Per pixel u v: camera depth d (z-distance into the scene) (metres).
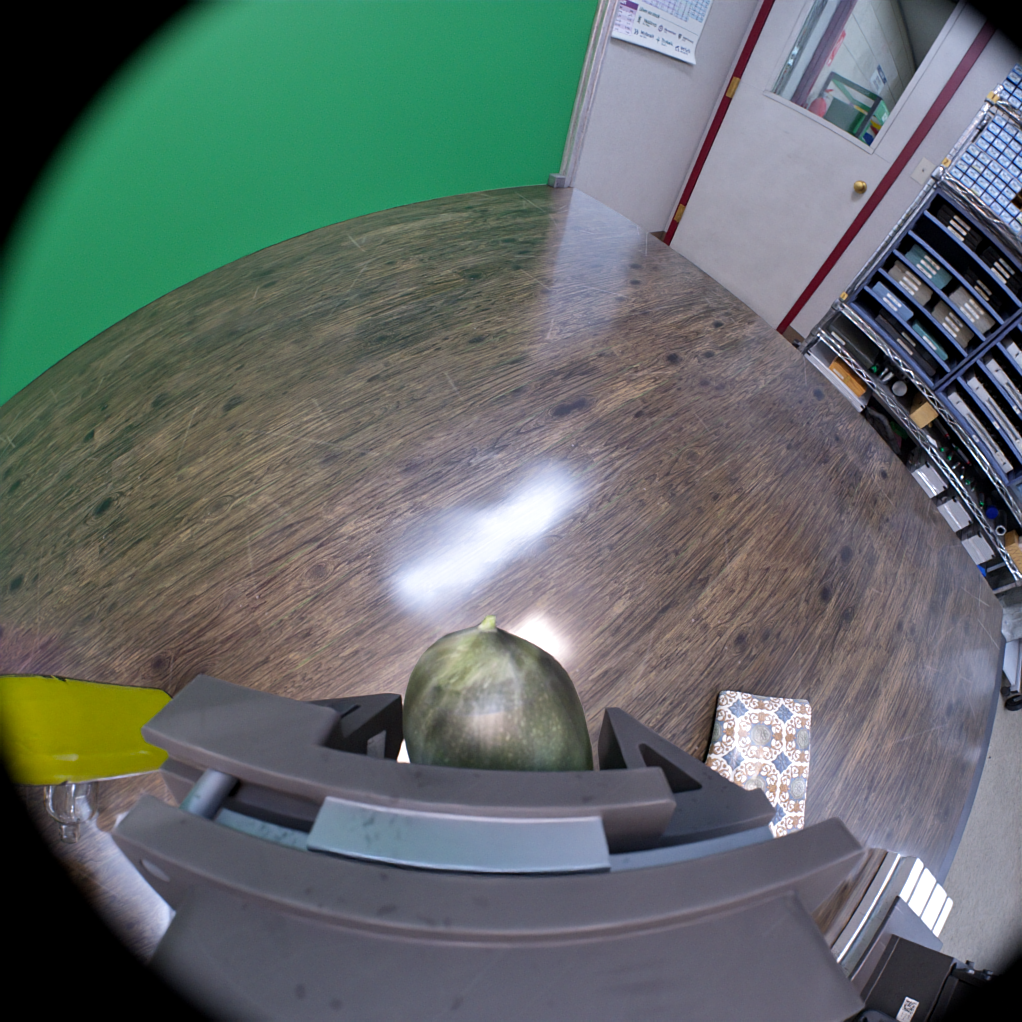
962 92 0.603
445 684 0.076
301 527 0.271
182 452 0.265
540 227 0.573
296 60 0.237
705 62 1.100
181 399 0.287
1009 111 0.377
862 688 0.316
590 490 0.349
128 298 0.297
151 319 0.319
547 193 0.663
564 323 0.453
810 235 1.520
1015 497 0.973
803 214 1.477
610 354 0.443
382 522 0.291
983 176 0.563
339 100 0.320
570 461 0.358
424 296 0.426
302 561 0.259
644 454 0.383
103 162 0.157
